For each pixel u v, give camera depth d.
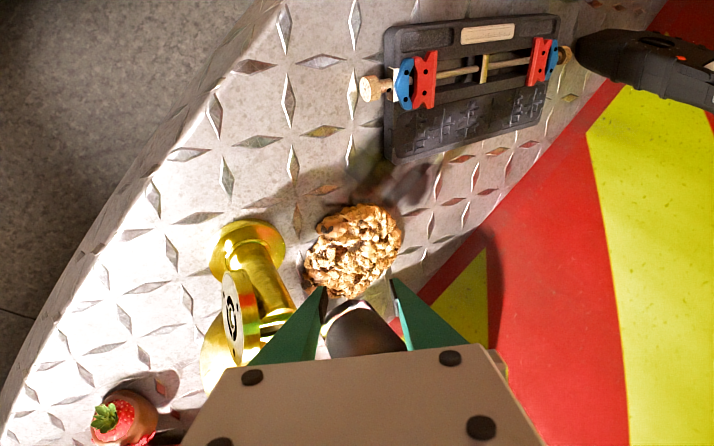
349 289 0.309
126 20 0.568
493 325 0.327
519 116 0.293
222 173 0.216
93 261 0.208
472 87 0.254
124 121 0.651
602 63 0.276
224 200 0.226
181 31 0.619
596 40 0.277
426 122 0.252
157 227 0.214
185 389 0.298
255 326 0.179
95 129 0.632
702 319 0.231
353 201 0.276
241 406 0.088
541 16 0.248
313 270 0.283
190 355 0.281
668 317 0.246
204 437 0.078
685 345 0.232
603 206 0.308
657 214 0.277
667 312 0.248
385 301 0.366
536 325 0.304
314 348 0.170
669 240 0.265
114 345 0.242
